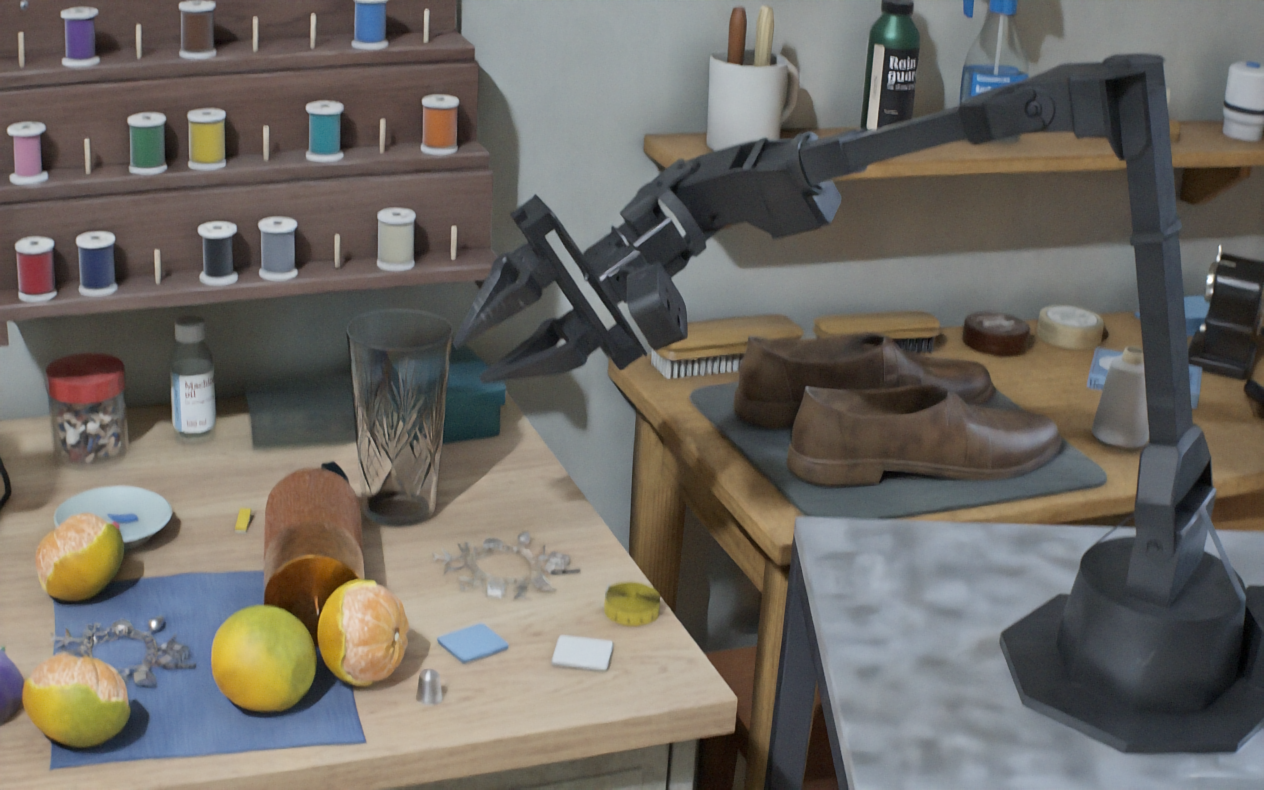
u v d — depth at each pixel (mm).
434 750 1201
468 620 1356
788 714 1506
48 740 1169
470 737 1214
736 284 1862
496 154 1707
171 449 1594
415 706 1244
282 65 1511
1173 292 1148
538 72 1687
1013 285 1993
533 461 1615
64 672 1131
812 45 1778
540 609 1378
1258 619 1228
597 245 1326
